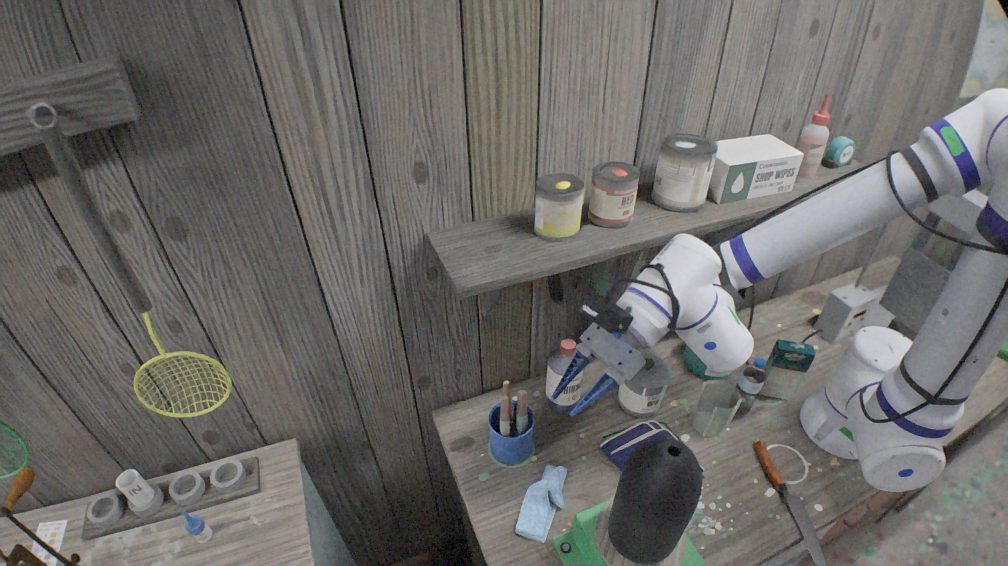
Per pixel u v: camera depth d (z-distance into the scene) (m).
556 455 1.192
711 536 1.022
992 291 0.657
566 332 1.348
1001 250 0.617
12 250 0.724
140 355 0.929
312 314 1.020
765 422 1.235
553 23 0.838
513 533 1.051
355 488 1.432
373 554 1.705
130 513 1.008
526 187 1.021
